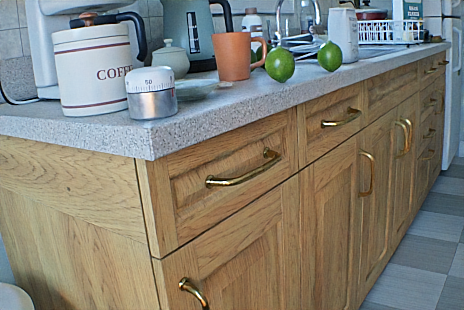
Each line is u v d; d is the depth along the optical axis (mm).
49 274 798
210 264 630
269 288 793
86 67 556
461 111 2914
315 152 885
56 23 781
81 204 625
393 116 1376
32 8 760
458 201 2256
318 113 896
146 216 531
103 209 589
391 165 1421
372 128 1193
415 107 1660
